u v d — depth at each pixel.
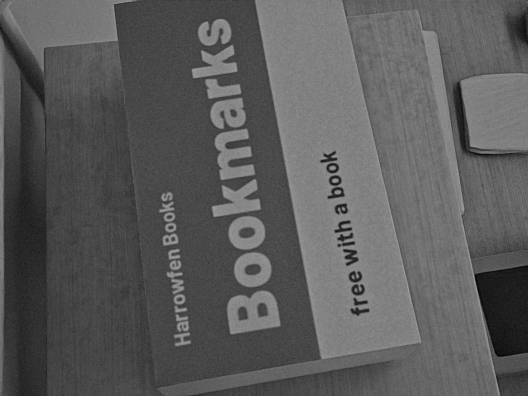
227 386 0.376
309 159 0.381
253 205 0.373
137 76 0.398
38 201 0.504
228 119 0.389
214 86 0.396
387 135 0.461
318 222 0.369
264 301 0.356
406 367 0.413
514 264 1.019
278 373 0.364
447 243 0.437
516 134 1.122
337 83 0.395
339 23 0.408
